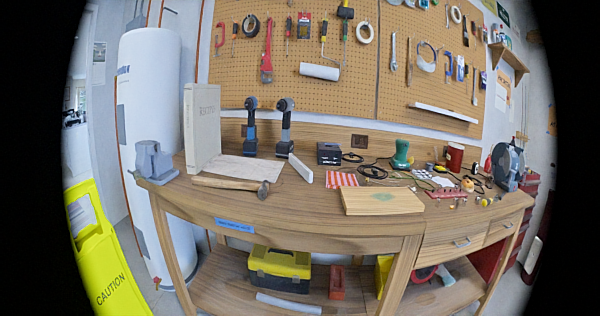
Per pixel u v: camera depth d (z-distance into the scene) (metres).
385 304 0.582
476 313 0.666
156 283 0.782
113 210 1.122
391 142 1.076
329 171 0.777
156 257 0.818
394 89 1.037
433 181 0.748
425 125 1.060
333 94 1.068
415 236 0.519
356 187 0.628
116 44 1.014
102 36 0.767
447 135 1.080
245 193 0.568
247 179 0.665
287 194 0.596
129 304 0.310
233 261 1.120
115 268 0.297
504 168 0.562
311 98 1.079
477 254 1.015
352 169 0.856
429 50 0.967
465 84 0.975
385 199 0.550
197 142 0.641
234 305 0.815
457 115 0.933
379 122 1.103
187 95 0.574
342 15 0.937
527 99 0.891
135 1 0.978
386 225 0.461
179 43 0.906
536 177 0.582
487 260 0.861
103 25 0.740
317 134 1.095
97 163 0.904
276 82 1.073
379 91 1.046
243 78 1.078
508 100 0.949
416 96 1.032
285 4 0.983
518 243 0.704
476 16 0.849
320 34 1.009
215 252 1.150
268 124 1.100
